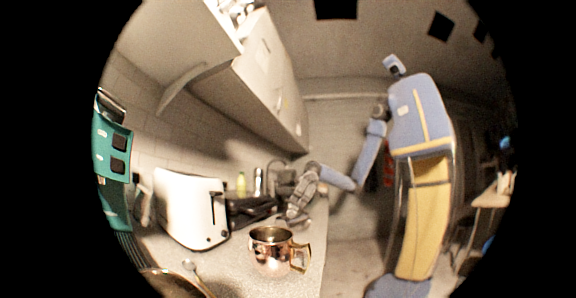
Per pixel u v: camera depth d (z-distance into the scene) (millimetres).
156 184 193
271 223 477
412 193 645
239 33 468
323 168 687
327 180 709
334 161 2065
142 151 221
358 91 2310
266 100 680
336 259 1152
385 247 1183
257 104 653
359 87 2329
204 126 581
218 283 91
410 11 778
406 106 583
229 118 809
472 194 1114
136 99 176
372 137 813
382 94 2094
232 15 219
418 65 1735
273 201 563
